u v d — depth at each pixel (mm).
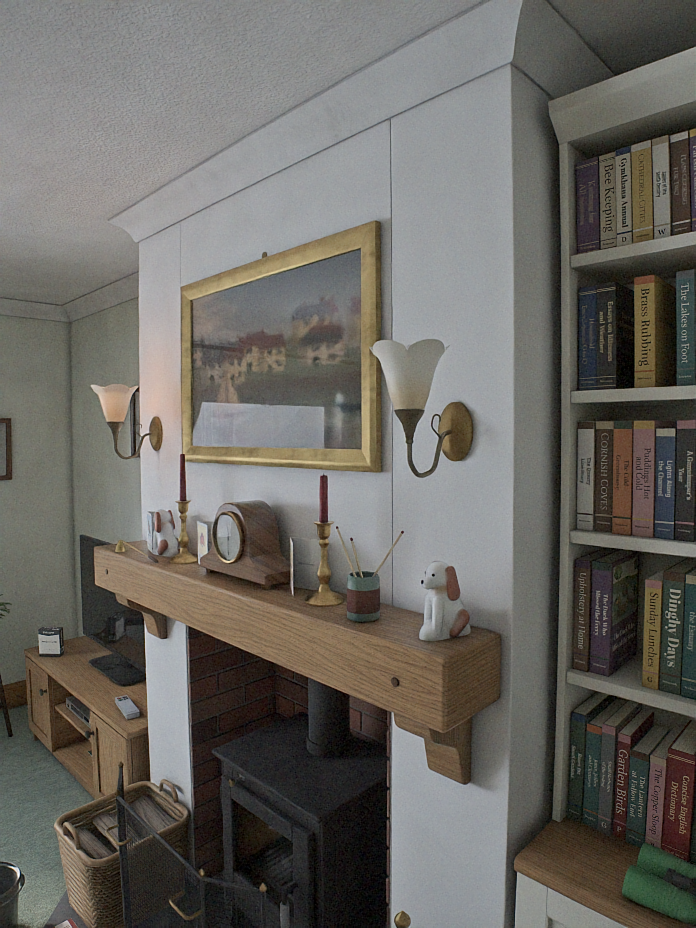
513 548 1118
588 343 1181
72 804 2511
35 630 3529
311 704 1789
